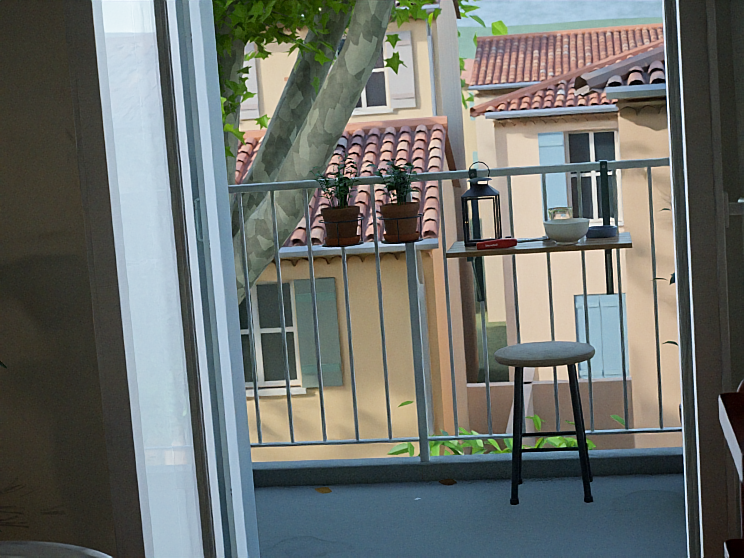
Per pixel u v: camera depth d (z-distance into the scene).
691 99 2.647
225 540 3.902
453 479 4.857
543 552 4.065
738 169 3.260
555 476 4.807
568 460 4.793
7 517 3.628
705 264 2.685
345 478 4.909
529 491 4.664
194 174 3.792
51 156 3.482
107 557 1.822
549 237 4.460
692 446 3.260
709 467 2.736
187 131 3.748
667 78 3.158
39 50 3.450
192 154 3.783
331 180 4.801
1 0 3.446
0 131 3.491
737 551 2.535
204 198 3.597
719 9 3.218
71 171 3.480
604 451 4.844
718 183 2.644
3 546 1.907
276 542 4.333
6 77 3.470
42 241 3.515
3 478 3.615
